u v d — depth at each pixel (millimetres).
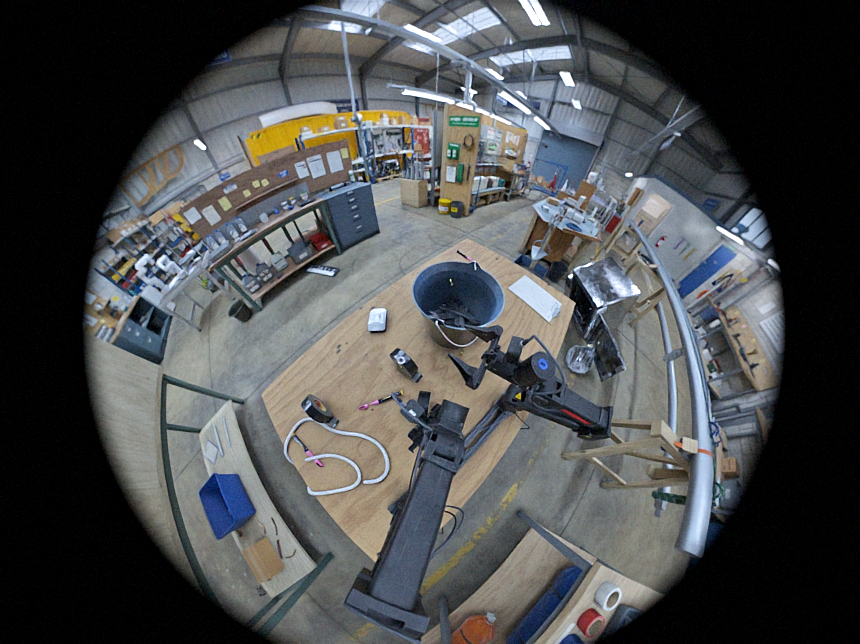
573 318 1840
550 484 954
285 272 1880
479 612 344
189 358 1294
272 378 1333
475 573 607
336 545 676
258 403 1184
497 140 2672
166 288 898
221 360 1356
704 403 340
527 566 514
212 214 924
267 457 951
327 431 516
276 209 1533
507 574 499
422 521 144
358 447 499
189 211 693
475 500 936
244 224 1231
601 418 302
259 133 1766
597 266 1258
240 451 788
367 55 2071
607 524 659
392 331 744
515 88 3938
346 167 1843
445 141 2127
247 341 1524
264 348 1495
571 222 1713
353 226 2210
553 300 879
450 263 645
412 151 4804
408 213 3153
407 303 828
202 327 1591
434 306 779
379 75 3159
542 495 913
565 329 780
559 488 925
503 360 354
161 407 349
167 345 1334
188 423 878
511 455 1108
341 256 2329
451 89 5189
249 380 1288
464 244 1127
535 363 298
